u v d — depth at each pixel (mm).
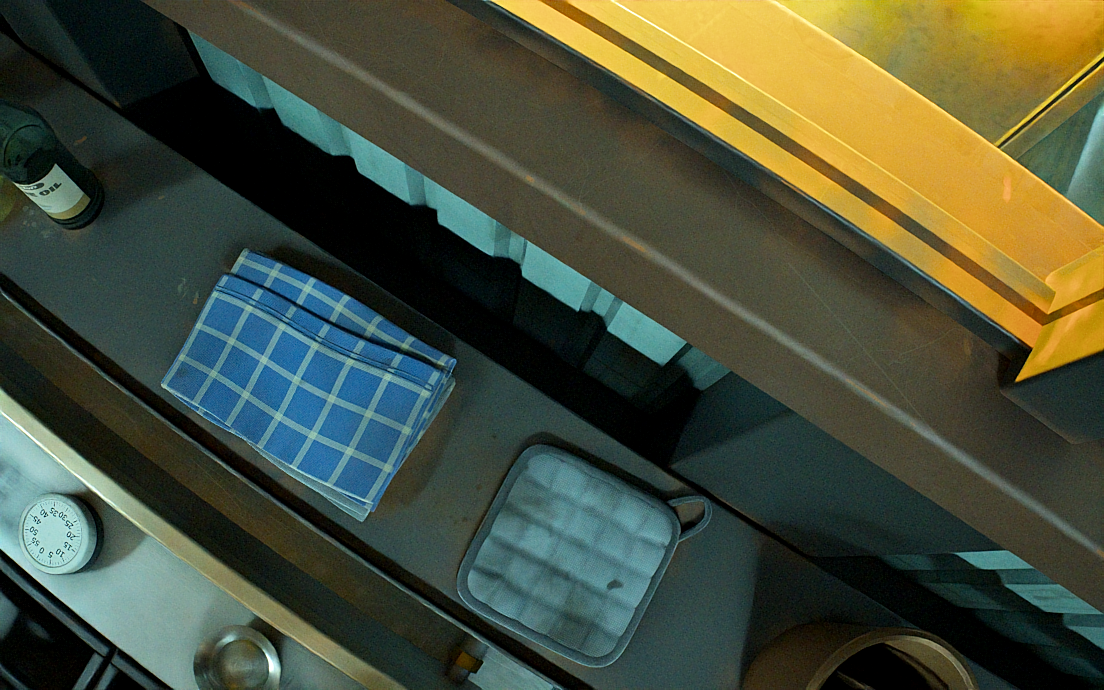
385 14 379
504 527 721
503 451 746
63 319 736
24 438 778
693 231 368
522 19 363
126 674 739
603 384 1060
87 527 729
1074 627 833
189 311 748
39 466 774
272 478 724
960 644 1016
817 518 627
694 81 363
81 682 730
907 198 360
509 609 707
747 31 391
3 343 1021
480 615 715
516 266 904
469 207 789
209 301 725
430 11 380
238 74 830
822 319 365
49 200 688
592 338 966
